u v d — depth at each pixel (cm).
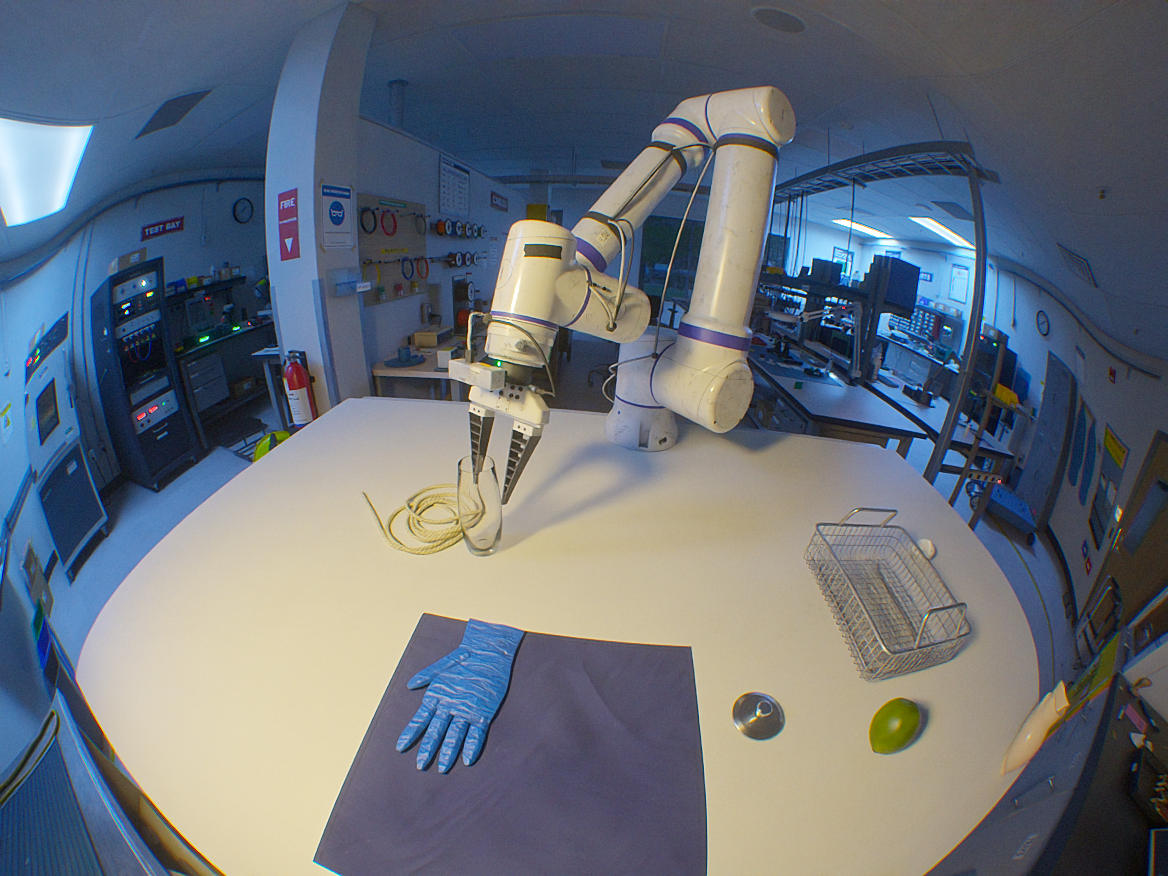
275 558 56.1
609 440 100.6
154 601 41.0
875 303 198.7
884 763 26.8
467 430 102.9
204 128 125.0
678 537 67.3
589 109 260.7
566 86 214.2
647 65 168.2
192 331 272.9
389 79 174.6
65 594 79.0
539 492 78.5
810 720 35.4
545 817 28.2
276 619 45.5
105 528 148.1
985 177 59.6
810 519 72.0
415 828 25.5
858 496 79.8
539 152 410.2
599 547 64.7
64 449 96.5
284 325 140.8
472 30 126.0
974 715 24.8
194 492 210.5
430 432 101.1
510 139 354.4
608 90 217.2
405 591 53.7
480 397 58.3
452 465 86.5
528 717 38.2
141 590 41.6
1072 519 104.3
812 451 100.5
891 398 192.6
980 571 52.1
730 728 36.3
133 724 19.1
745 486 82.9
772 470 89.8
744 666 43.7
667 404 84.3
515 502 75.2
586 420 111.4
